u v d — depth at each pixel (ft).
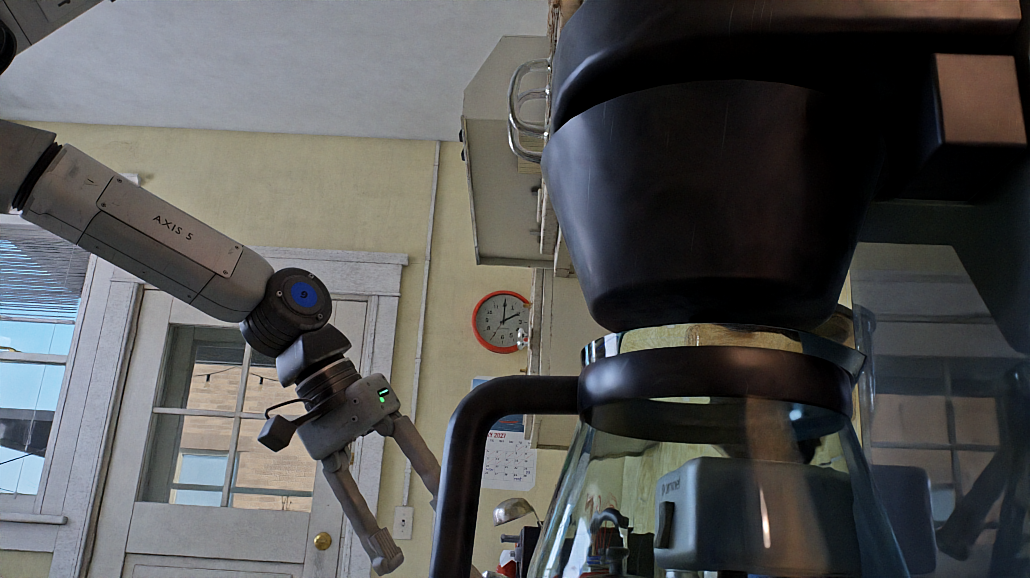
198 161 11.981
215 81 10.929
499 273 11.445
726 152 1.021
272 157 11.999
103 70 10.830
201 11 9.562
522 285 11.390
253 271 2.818
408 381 10.979
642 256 1.060
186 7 9.509
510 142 3.175
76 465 10.581
